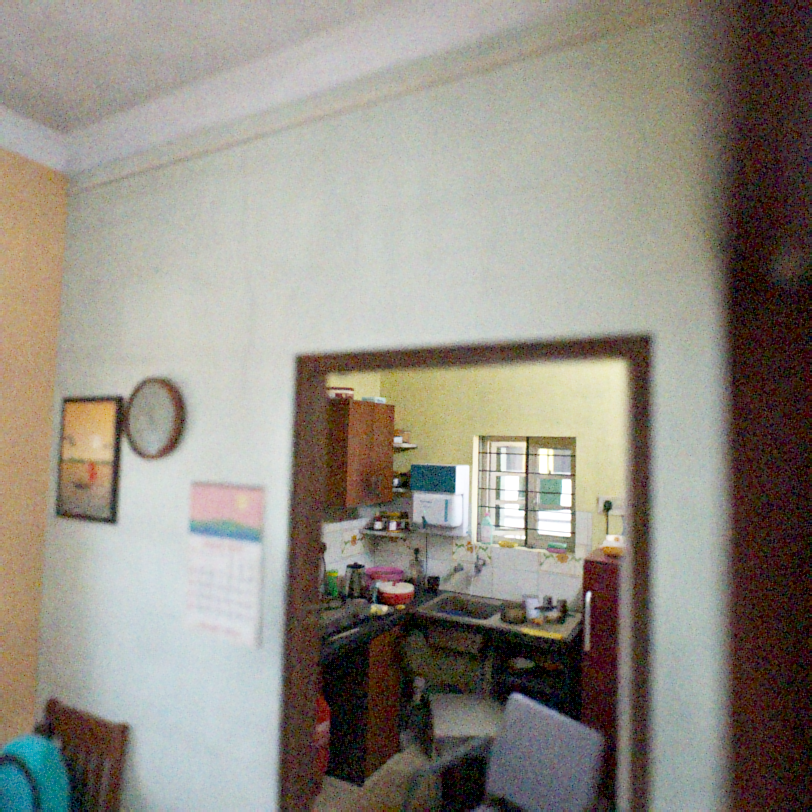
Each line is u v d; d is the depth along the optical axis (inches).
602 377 138.27
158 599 72.18
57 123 79.99
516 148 53.44
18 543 81.33
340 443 133.90
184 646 69.47
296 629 62.46
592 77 50.48
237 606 65.49
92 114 77.54
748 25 10.34
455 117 56.72
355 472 135.56
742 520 25.49
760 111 12.95
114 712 74.75
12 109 76.71
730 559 25.61
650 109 47.96
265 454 65.40
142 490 74.99
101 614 77.29
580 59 51.10
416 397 161.98
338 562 149.31
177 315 74.06
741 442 25.72
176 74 68.53
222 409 69.10
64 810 67.28
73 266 85.85
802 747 24.26
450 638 131.47
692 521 44.42
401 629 133.57
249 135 69.40
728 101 12.63
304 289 64.33
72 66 67.41
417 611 133.65
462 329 54.80
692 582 44.13
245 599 65.01
